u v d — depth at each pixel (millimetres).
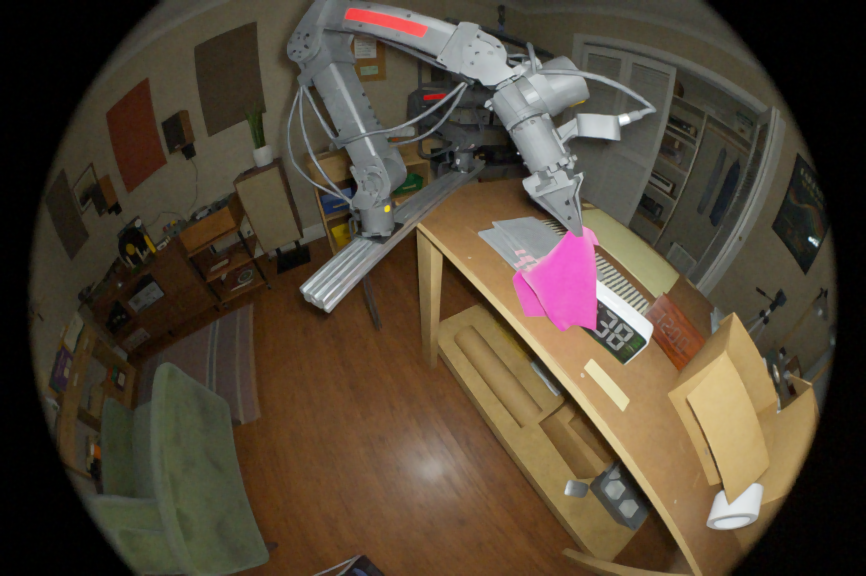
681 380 212
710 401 125
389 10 120
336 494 737
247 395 994
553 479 609
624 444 193
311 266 1722
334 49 176
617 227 556
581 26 732
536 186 189
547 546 546
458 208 554
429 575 497
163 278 884
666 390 229
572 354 288
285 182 1236
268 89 899
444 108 1317
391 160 324
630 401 231
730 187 580
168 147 593
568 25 812
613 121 131
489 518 684
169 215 966
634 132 1104
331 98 229
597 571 275
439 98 555
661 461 161
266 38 574
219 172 1090
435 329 908
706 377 140
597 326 287
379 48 1037
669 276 415
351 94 229
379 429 965
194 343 1168
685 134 785
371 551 567
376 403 1050
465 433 959
